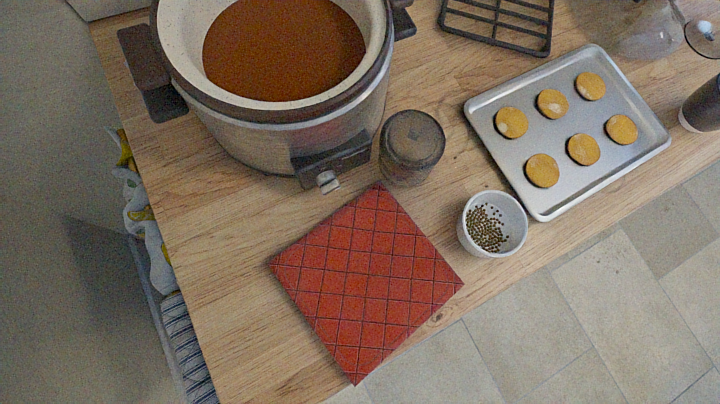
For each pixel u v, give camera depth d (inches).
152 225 21.71
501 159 22.55
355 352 17.42
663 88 26.32
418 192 21.15
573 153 23.04
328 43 18.08
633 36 27.58
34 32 20.97
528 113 23.94
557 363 53.55
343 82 15.03
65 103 26.04
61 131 28.02
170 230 18.62
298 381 17.25
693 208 65.44
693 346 57.23
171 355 43.84
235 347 17.34
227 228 19.03
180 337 20.10
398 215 19.88
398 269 19.15
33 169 30.01
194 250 18.47
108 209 40.42
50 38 21.68
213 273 18.25
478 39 24.58
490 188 21.87
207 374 19.65
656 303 58.67
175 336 20.19
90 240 39.68
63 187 33.70
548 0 27.56
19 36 20.77
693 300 59.73
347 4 18.29
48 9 20.29
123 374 35.30
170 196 19.16
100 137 30.50
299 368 17.43
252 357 17.31
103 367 33.15
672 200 65.36
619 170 22.98
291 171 18.73
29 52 21.80
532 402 51.38
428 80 23.74
